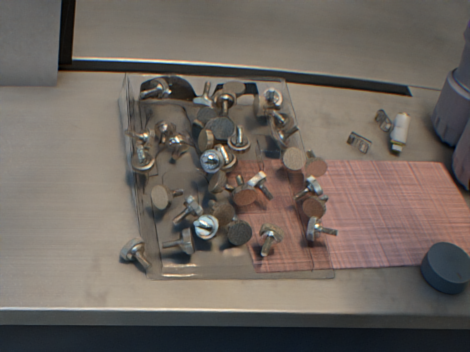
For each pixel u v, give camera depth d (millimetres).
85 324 623
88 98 760
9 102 746
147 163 670
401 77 848
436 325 653
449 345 705
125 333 660
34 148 710
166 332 663
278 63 830
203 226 629
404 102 818
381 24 917
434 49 900
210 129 698
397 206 711
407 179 736
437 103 768
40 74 753
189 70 820
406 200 718
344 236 680
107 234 656
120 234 657
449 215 714
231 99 703
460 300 654
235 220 651
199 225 623
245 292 634
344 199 708
